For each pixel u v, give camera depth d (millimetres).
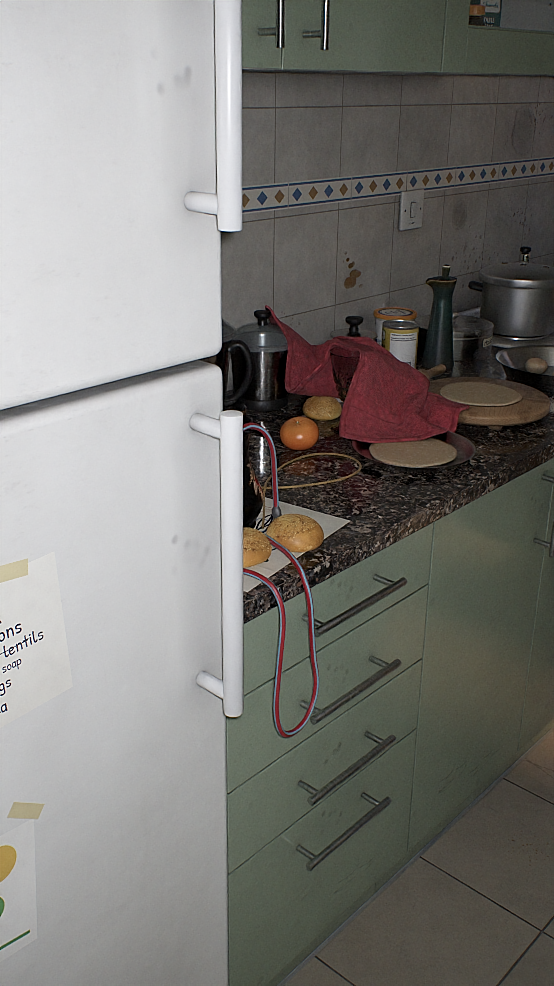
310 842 1495
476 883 1908
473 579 1667
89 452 868
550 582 1925
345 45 1447
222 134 813
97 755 985
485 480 1513
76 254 801
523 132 2490
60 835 976
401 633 1529
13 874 941
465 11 1641
